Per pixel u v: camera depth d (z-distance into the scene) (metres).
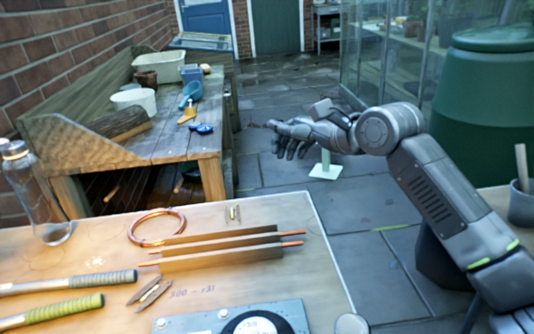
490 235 0.390
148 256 0.663
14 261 0.688
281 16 6.484
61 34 1.385
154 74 1.698
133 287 0.596
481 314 1.434
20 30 1.125
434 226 0.433
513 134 1.135
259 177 2.619
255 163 2.830
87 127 1.115
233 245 0.639
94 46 1.704
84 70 1.559
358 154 0.521
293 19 6.526
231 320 0.492
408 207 2.117
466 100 1.172
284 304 0.522
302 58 6.238
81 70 1.528
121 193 1.813
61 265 0.664
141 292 0.576
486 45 1.085
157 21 3.267
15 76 1.066
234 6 6.334
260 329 0.456
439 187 0.417
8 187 0.997
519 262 0.372
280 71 5.547
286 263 0.610
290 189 2.426
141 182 2.168
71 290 0.604
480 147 1.194
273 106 4.077
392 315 1.473
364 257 1.786
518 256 0.374
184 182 2.050
